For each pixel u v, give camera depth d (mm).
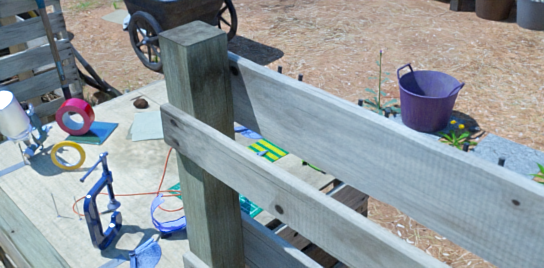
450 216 747
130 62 4767
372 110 3910
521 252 684
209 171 977
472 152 3416
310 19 5499
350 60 4640
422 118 3561
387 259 709
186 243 1520
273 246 1131
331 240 784
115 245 1523
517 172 3225
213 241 1143
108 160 1882
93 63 4776
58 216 1634
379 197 838
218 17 4947
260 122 996
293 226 843
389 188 814
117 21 5646
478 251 734
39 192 1742
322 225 786
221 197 1110
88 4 6124
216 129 1030
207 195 1077
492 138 3541
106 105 2219
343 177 882
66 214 1645
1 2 3112
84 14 5871
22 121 1792
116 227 1564
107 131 2030
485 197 693
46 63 3425
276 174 826
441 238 2783
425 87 3814
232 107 1038
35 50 3346
